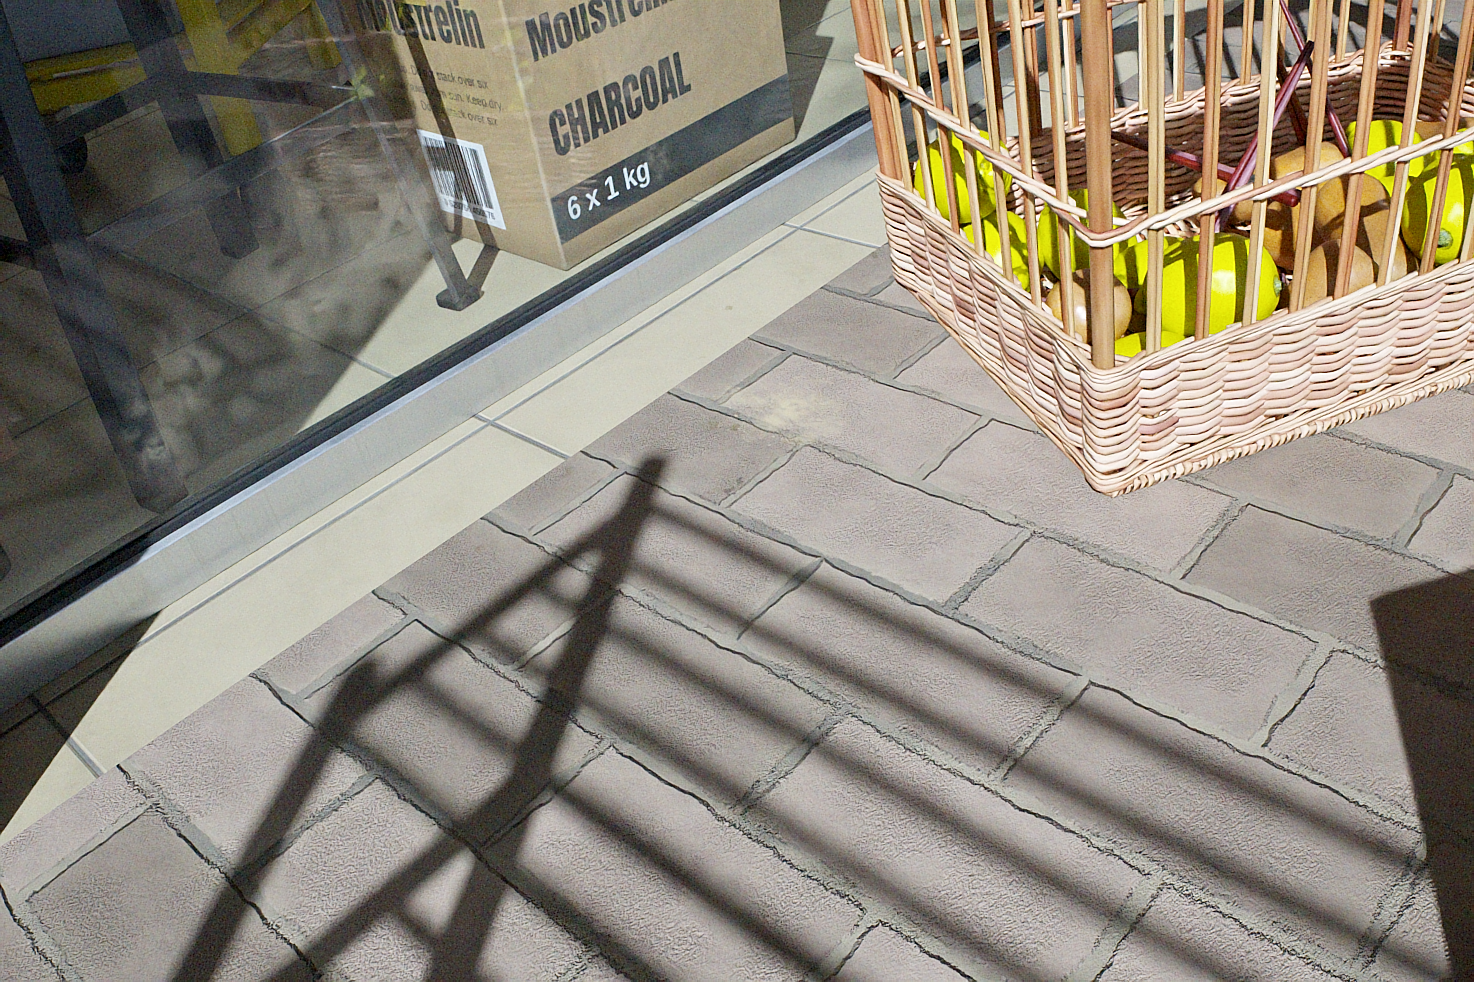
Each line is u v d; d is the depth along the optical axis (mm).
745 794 725
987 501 903
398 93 1326
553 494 987
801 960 636
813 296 1179
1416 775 667
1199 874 642
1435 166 880
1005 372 987
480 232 1362
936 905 650
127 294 1410
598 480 993
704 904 671
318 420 1128
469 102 1247
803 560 881
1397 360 895
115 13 1408
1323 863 635
